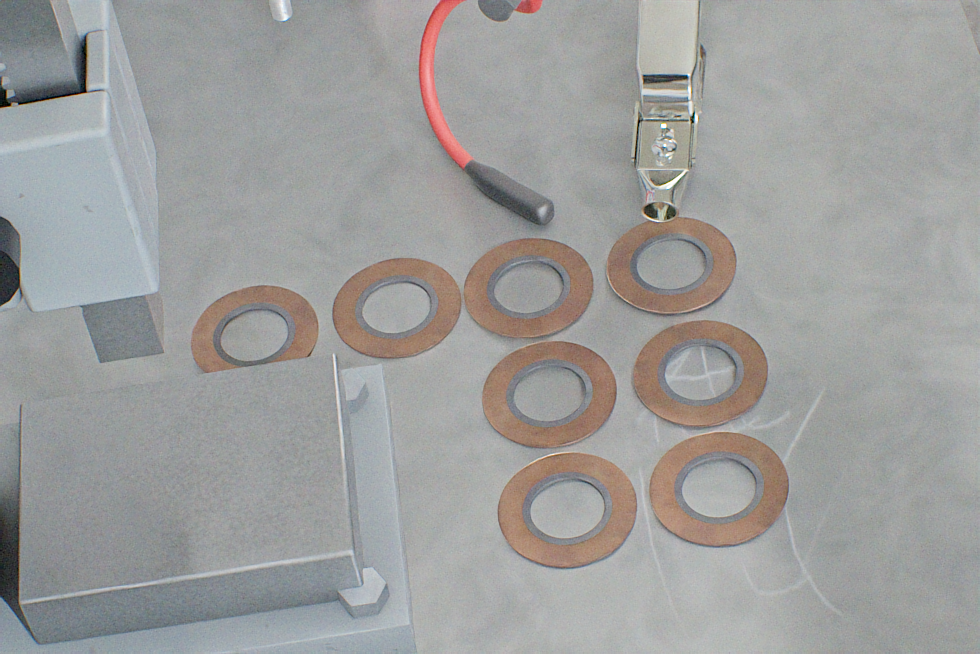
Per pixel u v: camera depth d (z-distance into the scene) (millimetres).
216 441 1008
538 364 1077
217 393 1024
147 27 1244
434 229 1136
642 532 1018
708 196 1130
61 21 810
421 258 1126
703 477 1032
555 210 1135
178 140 1191
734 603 992
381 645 988
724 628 985
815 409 1047
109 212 838
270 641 981
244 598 981
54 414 1027
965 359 1055
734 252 1105
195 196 1166
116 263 856
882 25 1186
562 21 1212
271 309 1114
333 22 1230
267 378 1026
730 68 1179
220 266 1137
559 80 1187
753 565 1002
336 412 1011
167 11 1250
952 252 1093
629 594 1000
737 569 1002
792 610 986
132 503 993
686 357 1073
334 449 999
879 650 970
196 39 1234
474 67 1199
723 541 1009
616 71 1186
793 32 1190
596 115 1169
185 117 1200
